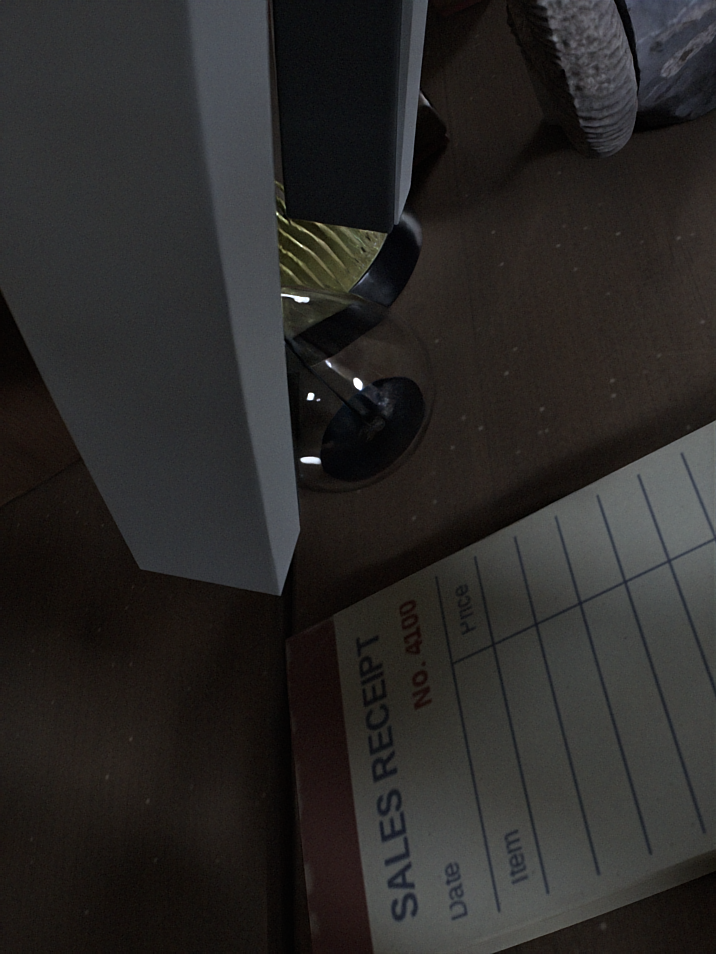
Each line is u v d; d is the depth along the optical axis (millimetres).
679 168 271
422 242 309
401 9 85
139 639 276
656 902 174
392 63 89
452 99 348
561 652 198
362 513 259
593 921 177
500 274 282
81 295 52
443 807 192
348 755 209
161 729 253
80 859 244
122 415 62
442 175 324
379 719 210
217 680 252
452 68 361
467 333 276
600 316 255
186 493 70
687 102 266
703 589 190
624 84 226
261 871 216
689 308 242
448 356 274
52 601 307
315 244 294
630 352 244
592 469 231
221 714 246
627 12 221
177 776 242
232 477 67
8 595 322
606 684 190
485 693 201
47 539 327
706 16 233
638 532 204
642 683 186
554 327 261
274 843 219
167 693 259
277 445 71
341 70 90
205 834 229
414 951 179
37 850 253
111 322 54
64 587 307
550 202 289
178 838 232
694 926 169
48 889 244
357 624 227
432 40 381
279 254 312
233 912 214
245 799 228
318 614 248
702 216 257
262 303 59
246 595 263
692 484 204
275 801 225
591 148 245
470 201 308
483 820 187
